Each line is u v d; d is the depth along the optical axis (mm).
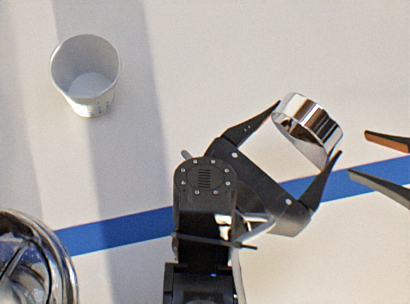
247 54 1085
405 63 1066
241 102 1051
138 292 938
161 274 947
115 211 987
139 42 1104
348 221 966
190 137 1030
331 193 984
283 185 992
